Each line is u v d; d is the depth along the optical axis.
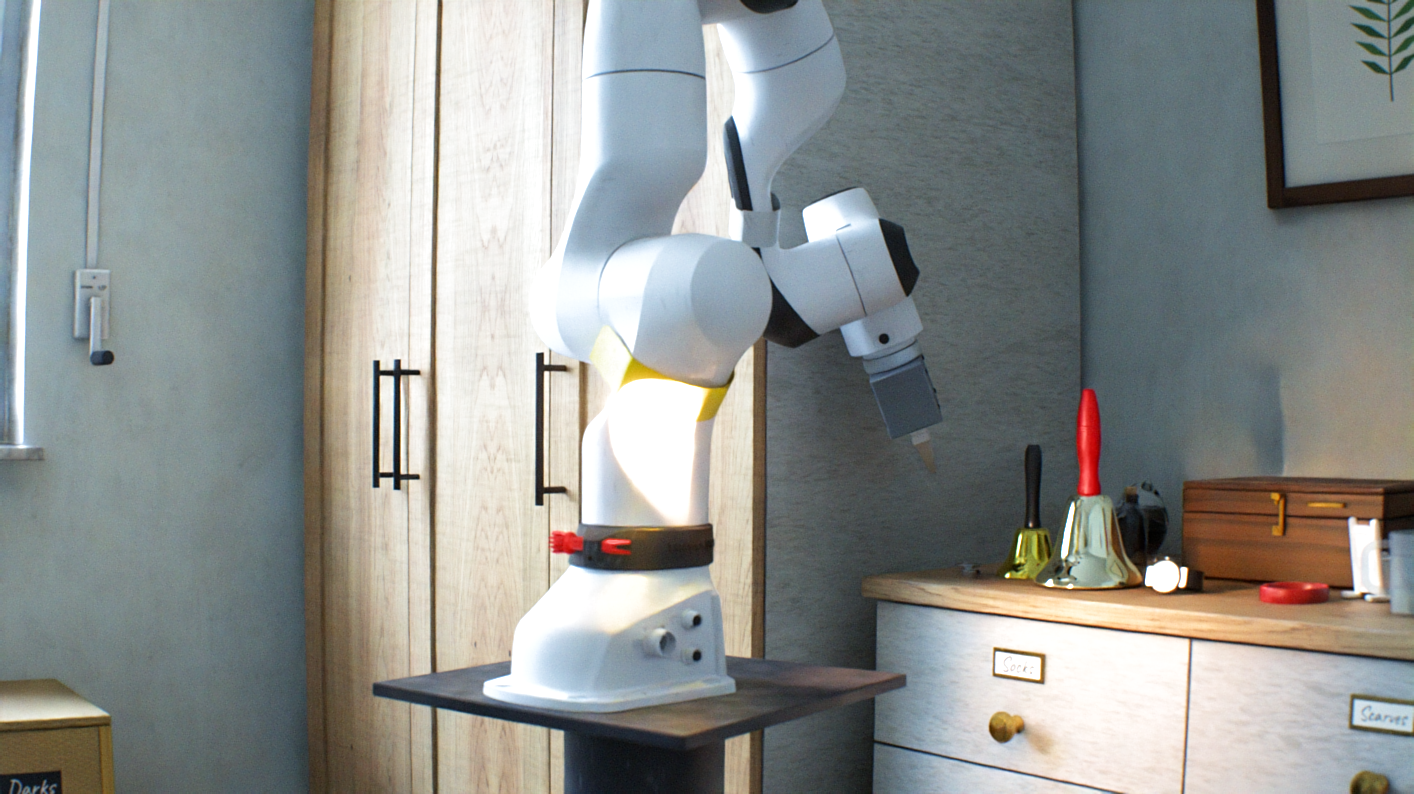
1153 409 2.061
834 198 1.734
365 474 2.632
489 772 2.291
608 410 1.357
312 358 2.797
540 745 2.162
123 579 2.711
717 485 1.854
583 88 1.395
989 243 2.036
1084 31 2.159
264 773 2.857
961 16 2.017
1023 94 2.084
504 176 2.276
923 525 1.959
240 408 2.849
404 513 2.497
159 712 2.741
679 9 1.367
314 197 2.806
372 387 2.614
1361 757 1.279
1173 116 2.035
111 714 2.688
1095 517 1.647
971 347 2.013
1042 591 1.622
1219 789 1.404
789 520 1.832
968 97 2.020
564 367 2.118
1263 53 1.891
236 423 2.844
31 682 2.523
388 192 2.580
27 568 2.607
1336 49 1.810
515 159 2.252
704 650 1.354
